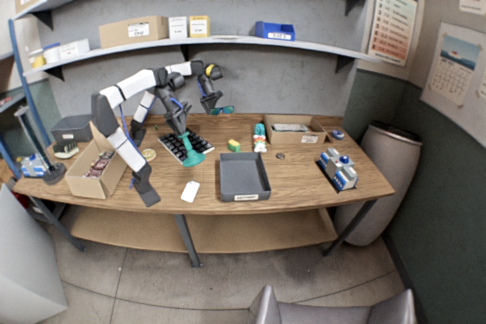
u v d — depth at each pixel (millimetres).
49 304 618
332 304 946
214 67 881
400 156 924
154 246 1141
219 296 1055
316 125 1168
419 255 866
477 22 341
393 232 1210
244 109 1211
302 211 1422
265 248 1170
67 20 744
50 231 1240
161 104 1158
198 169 896
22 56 794
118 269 1127
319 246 1361
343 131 1243
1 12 518
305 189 799
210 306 992
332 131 1190
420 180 1000
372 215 1079
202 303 1006
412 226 1012
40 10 577
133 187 778
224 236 1246
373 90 1149
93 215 1275
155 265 1209
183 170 886
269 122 1239
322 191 786
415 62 965
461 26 468
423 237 877
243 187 805
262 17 880
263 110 1220
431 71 826
